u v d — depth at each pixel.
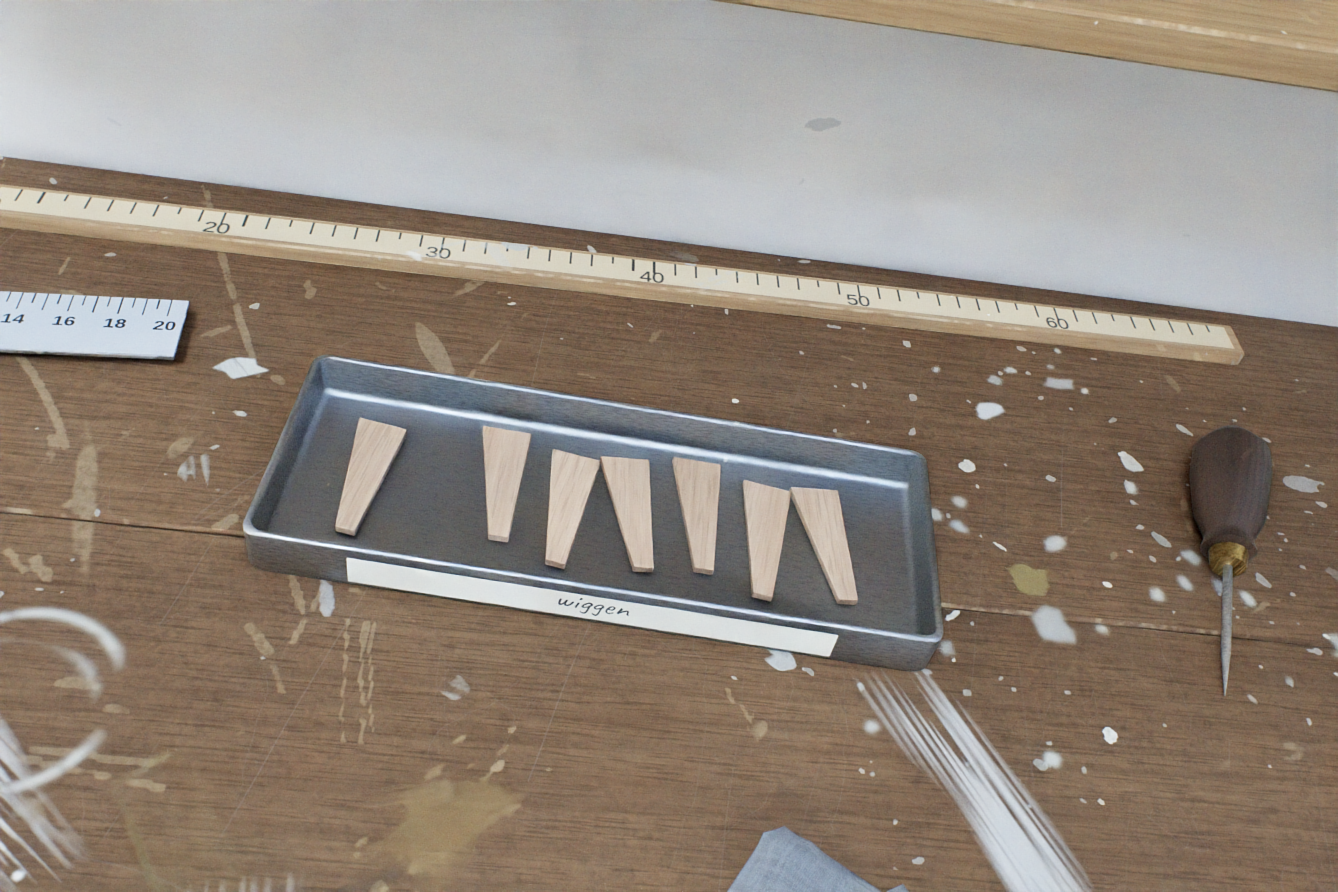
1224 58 0.418
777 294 0.563
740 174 0.573
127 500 0.438
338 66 0.535
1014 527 0.493
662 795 0.388
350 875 0.355
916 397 0.540
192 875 0.349
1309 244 0.596
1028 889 0.383
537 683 0.410
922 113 0.547
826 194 0.580
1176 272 0.611
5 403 0.461
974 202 0.582
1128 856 0.397
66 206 0.533
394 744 0.386
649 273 0.560
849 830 0.389
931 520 0.459
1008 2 0.405
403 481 0.459
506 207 0.589
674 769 0.395
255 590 0.419
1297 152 0.558
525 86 0.540
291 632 0.409
